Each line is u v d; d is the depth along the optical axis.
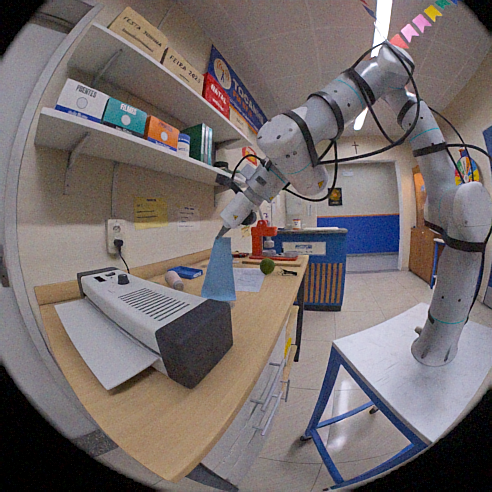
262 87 1.910
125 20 0.270
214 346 0.238
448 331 0.174
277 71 1.612
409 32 0.525
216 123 0.966
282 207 3.330
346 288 2.465
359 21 0.762
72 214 0.403
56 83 0.246
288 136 0.311
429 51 0.694
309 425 0.379
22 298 0.160
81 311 0.245
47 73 0.184
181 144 0.714
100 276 0.355
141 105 0.653
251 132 1.976
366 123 2.570
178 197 0.923
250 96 1.916
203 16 0.844
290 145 0.322
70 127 0.256
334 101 0.300
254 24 0.981
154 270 0.720
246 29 1.037
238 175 1.240
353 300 2.031
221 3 0.735
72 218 0.402
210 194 1.211
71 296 0.343
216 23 0.942
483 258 0.145
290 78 1.722
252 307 0.483
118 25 0.258
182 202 0.952
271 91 1.986
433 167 0.282
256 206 0.519
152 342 0.193
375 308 1.695
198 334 0.208
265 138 0.341
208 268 0.552
